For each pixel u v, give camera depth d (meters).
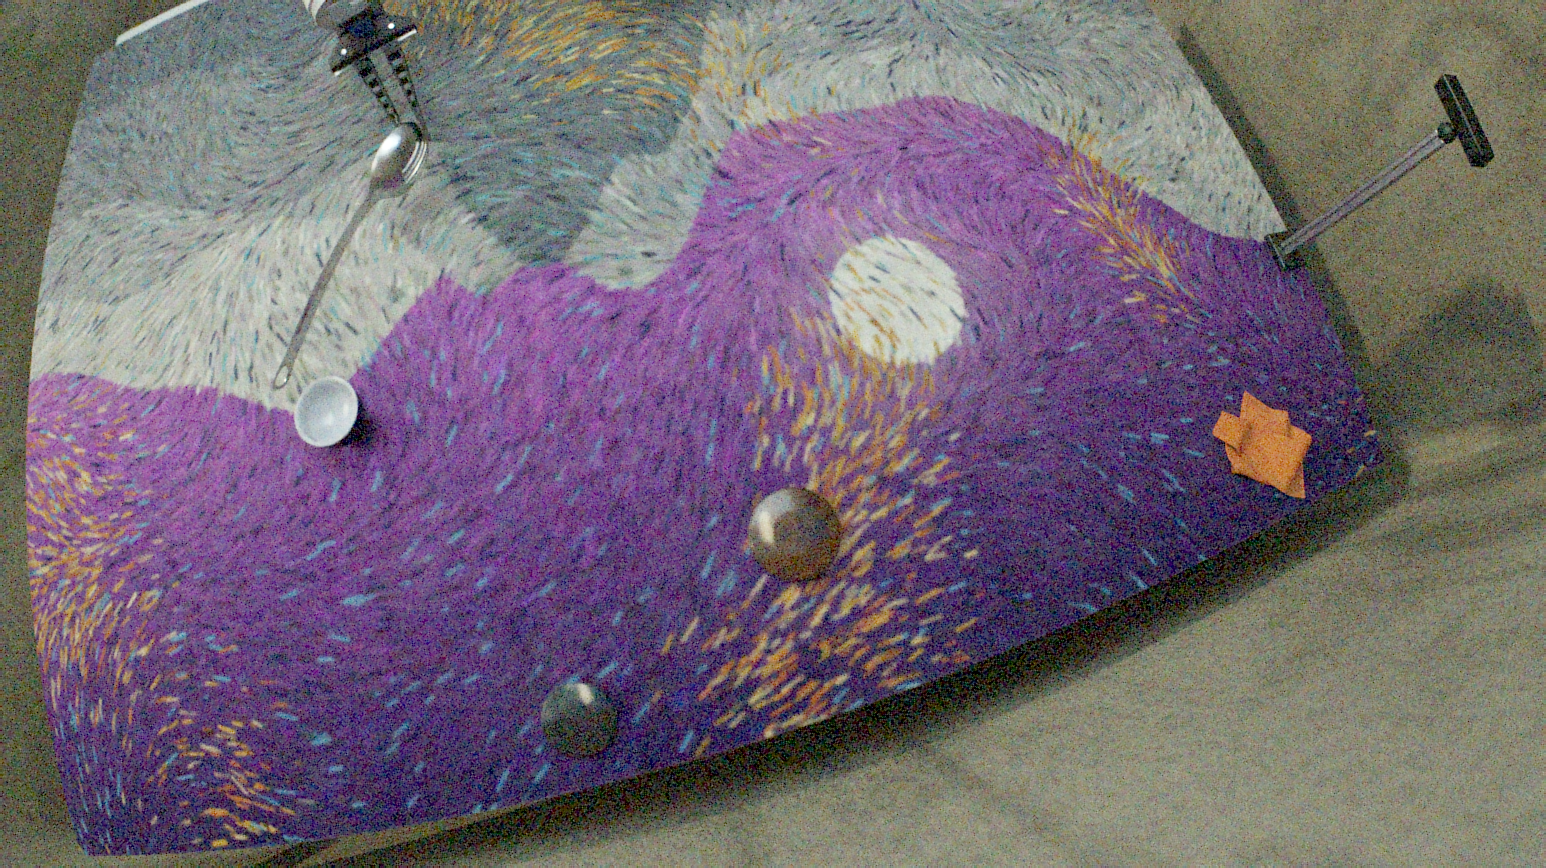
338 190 0.752
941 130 0.867
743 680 0.654
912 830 0.486
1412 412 1.026
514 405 0.704
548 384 0.715
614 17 0.869
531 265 0.750
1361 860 0.216
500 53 0.833
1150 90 0.951
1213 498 0.764
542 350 0.724
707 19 0.883
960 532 0.718
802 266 0.785
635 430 0.712
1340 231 1.103
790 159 0.826
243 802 0.548
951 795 0.534
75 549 0.587
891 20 0.920
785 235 0.794
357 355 0.699
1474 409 0.883
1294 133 1.139
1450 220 0.852
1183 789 0.380
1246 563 0.991
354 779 0.577
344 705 0.597
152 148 0.743
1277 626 0.618
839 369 0.755
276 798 0.557
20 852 0.667
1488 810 0.184
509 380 0.711
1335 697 0.395
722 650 0.660
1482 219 0.786
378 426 0.681
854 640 0.676
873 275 0.792
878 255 0.800
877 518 0.713
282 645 0.604
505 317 0.730
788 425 0.731
